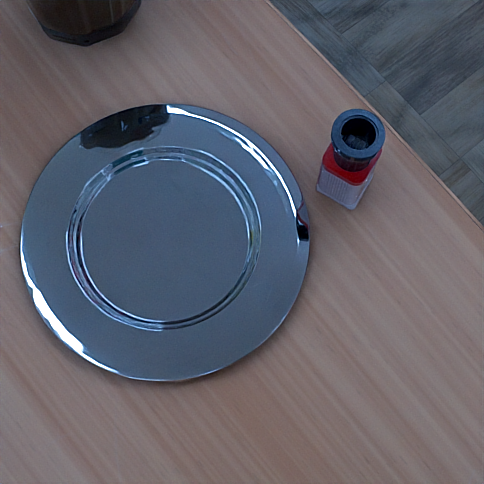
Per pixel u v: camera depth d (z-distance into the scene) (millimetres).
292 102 565
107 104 564
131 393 512
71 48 575
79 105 563
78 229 536
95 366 516
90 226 539
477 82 1441
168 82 568
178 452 502
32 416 507
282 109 564
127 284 529
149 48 575
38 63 572
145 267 532
